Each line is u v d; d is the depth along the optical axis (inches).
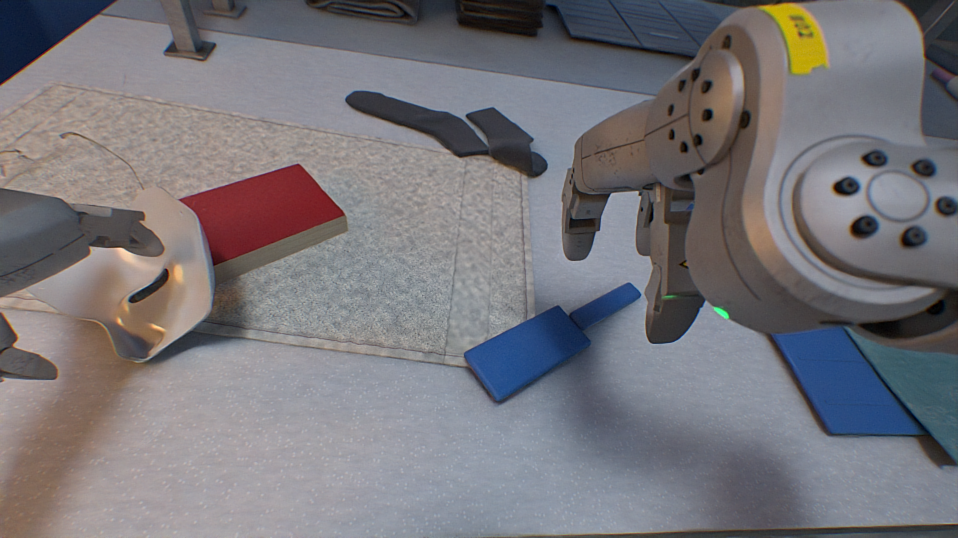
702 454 15.23
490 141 25.41
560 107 30.62
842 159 4.17
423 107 26.87
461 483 13.29
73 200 17.74
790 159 4.45
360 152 23.06
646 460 14.75
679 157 5.98
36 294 14.02
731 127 4.95
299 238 17.47
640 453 14.88
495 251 19.88
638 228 12.45
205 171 20.14
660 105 6.36
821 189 4.13
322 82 27.42
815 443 16.29
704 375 17.48
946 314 4.70
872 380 18.08
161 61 25.89
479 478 13.47
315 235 17.97
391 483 12.96
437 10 38.90
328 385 14.60
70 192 17.98
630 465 14.54
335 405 14.20
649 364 17.38
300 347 15.34
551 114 29.72
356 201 20.53
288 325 15.65
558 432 14.88
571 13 42.93
